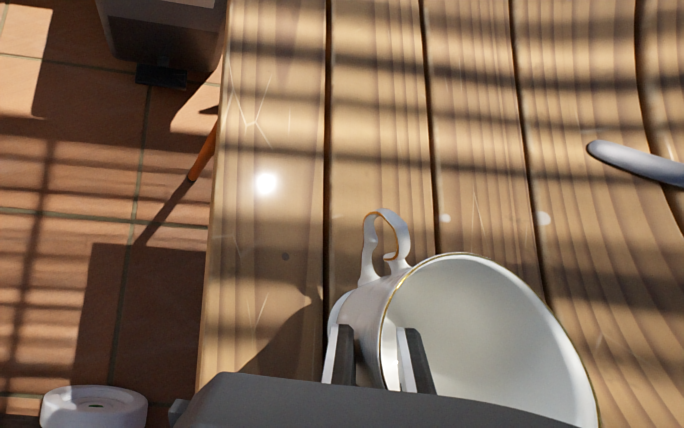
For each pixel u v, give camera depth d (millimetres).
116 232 936
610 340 240
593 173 268
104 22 892
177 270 933
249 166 237
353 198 241
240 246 224
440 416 95
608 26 298
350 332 164
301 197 237
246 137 241
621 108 282
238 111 245
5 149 948
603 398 231
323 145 248
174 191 978
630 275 252
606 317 244
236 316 215
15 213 917
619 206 264
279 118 248
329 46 271
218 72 1075
